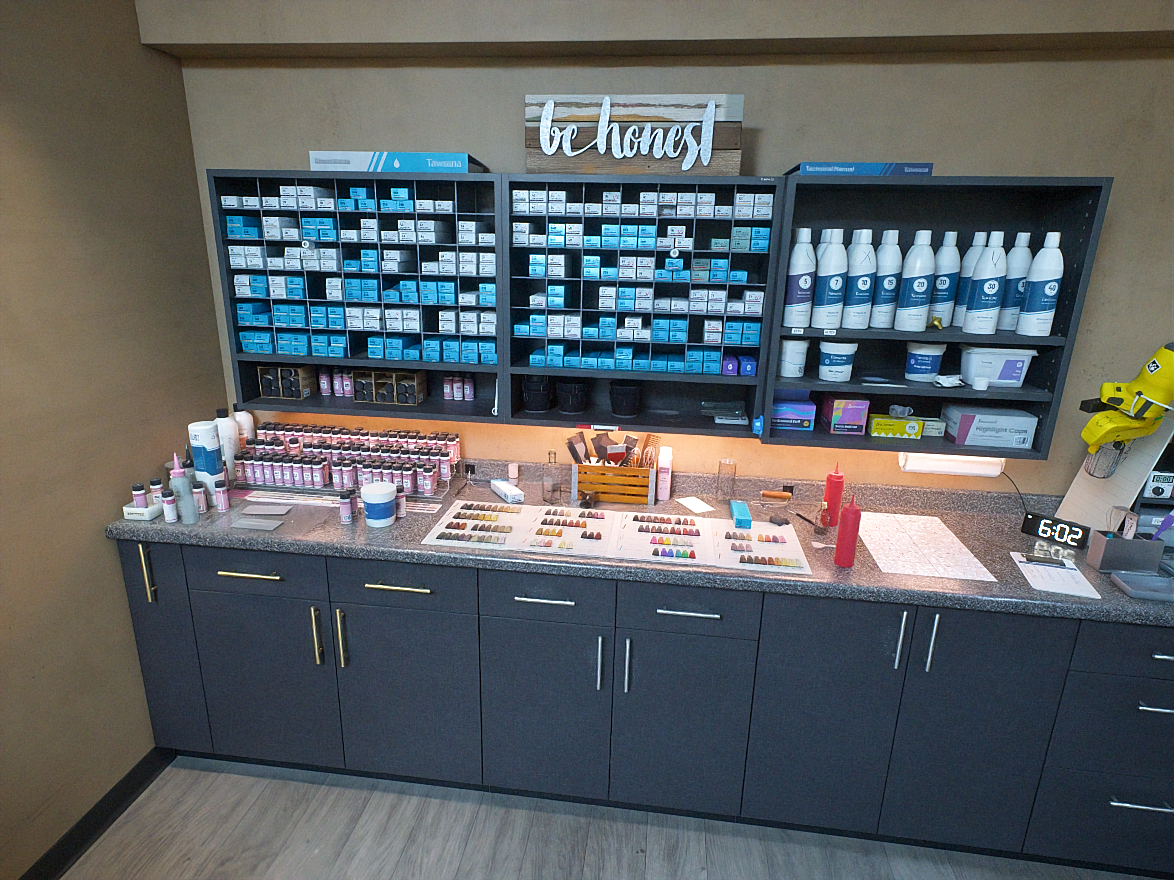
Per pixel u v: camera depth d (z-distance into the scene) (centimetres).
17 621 175.9
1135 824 187.9
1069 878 199.4
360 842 204.9
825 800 198.9
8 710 175.1
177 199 222.8
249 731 219.9
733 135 185.1
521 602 193.4
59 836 192.8
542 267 204.0
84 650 196.9
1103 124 193.3
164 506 203.1
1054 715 181.9
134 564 207.0
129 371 207.0
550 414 220.6
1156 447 189.3
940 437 204.5
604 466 224.8
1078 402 215.1
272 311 217.9
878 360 218.3
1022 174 199.3
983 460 209.2
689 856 202.6
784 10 180.8
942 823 195.9
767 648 187.3
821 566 186.5
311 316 217.4
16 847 180.0
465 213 201.3
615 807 218.9
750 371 204.1
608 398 233.5
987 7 174.9
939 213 204.1
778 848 206.1
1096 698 178.9
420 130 217.5
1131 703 178.1
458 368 212.3
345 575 198.4
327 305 220.6
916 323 187.3
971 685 182.5
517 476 238.8
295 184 226.6
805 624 183.8
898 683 185.2
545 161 193.3
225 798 219.7
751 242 194.0
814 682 188.4
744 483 234.2
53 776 189.5
